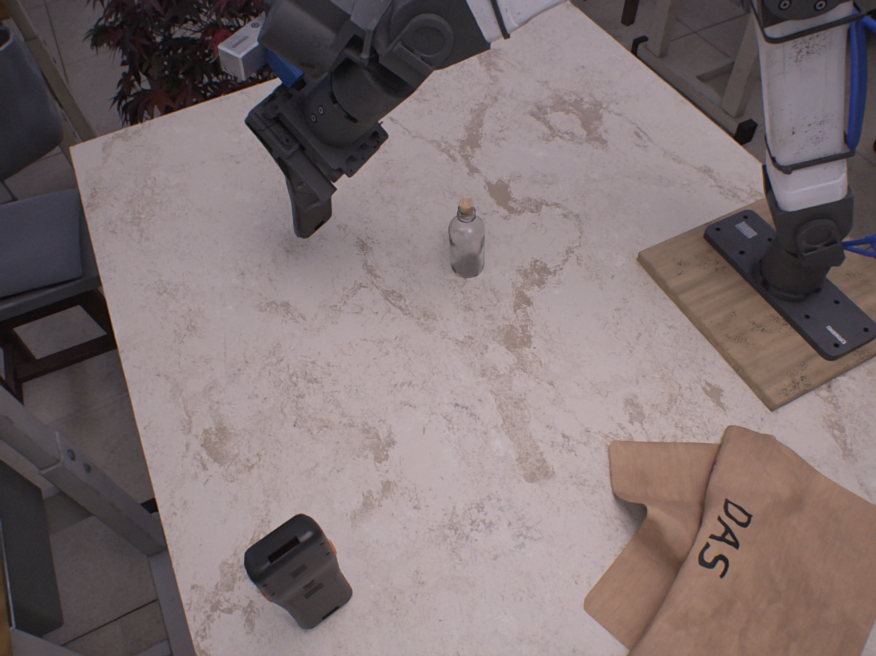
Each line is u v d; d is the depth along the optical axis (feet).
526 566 1.922
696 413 2.170
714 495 1.879
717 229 2.524
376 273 2.581
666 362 2.286
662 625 1.695
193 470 2.148
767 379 2.172
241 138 3.093
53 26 8.416
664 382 2.242
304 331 2.441
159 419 2.262
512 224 2.691
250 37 1.854
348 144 2.021
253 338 2.435
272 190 2.880
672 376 2.253
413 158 2.949
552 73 3.252
